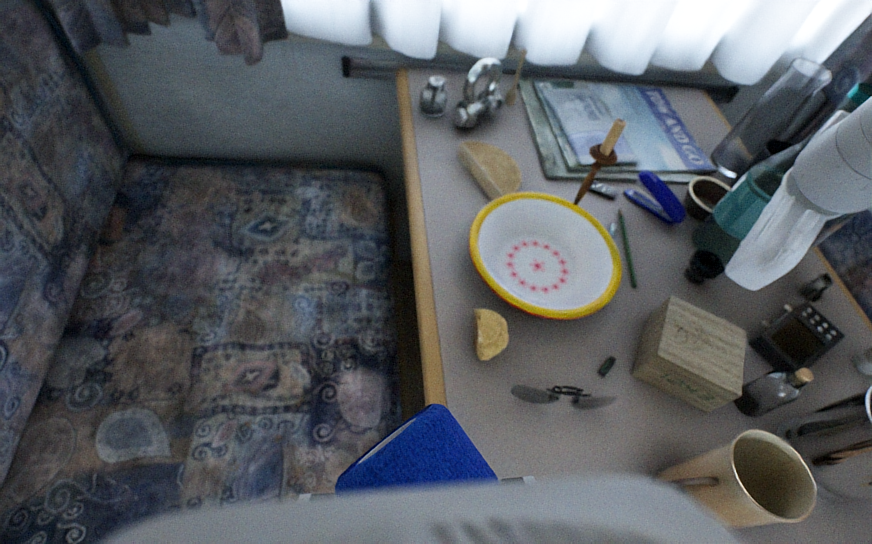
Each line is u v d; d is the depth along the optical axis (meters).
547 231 0.699
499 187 0.717
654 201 0.797
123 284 0.832
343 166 1.112
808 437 0.526
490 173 0.730
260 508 0.062
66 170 0.787
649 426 0.557
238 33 0.687
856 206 0.392
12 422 0.655
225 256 0.904
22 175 0.675
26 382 0.677
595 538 0.054
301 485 0.703
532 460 0.513
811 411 0.550
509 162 0.755
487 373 0.565
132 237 0.892
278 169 1.075
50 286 0.730
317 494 0.196
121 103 0.927
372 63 0.919
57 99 0.757
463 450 0.195
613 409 0.563
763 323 0.651
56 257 0.747
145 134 0.996
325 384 0.796
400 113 0.841
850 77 0.916
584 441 0.534
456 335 0.588
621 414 0.561
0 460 0.630
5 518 0.617
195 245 0.905
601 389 0.576
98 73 0.871
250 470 0.703
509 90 0.878
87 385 0.726
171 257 0.880
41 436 0.678
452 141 0.807
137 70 0.878
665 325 0.566
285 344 0.820
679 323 0.571
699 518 0.058
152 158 1.029
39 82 0.715
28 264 0.679
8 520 0.616
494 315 0.549
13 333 0.648
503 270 0.652
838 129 0.374
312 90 0.957
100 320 0.786
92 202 0.858
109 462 0.671
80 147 0.823
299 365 0.805
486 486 0.065
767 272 0.426
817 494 0.532
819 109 1.172
